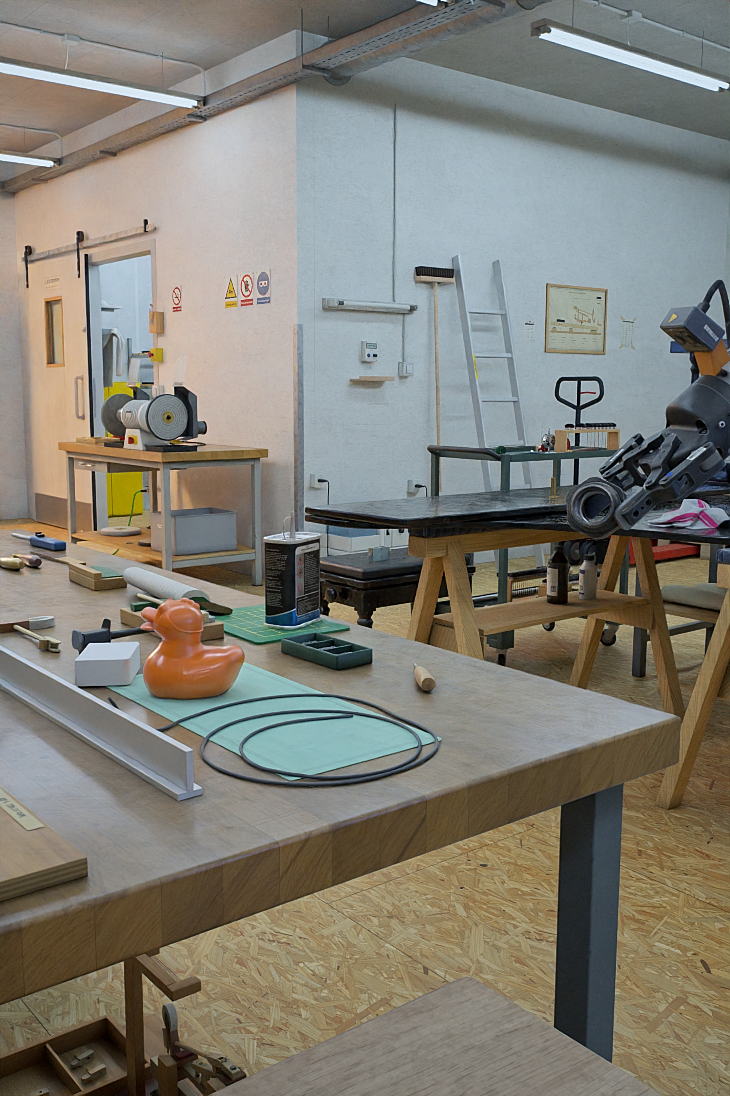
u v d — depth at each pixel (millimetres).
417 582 4055
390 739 871
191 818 711
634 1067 1789
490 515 2962
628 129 7413
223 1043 1851
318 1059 631
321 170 5864
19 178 8507
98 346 8136
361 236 6086
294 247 5840
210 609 1325
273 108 5882
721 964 2111
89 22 5565
